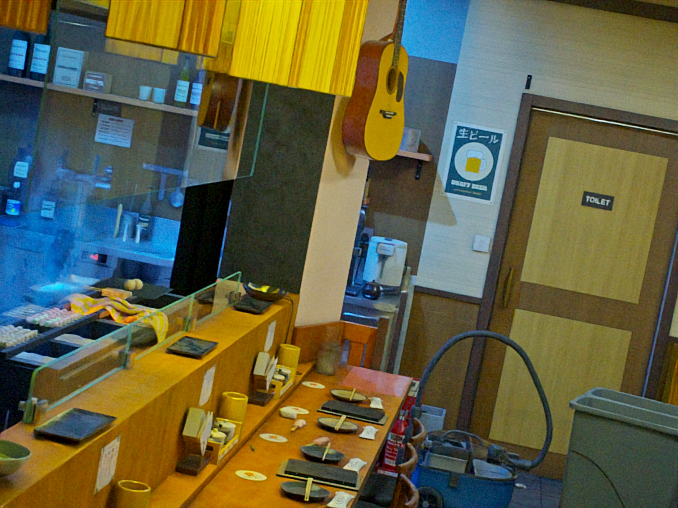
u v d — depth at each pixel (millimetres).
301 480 4473
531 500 7724
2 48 8379
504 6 7979
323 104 6035
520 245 8162
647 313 8101
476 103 8046
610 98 7947
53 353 4140
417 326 8199
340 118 6102
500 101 8027
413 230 8154
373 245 7941
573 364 8177
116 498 3498
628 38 7906
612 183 8060
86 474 3249
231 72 4252
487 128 8049
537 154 8105
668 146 8006
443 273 8153
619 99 7941
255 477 4411
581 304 8145
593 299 8134
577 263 8124
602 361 8154
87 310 4696
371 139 6019
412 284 8182
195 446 4251
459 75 8045
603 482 5850
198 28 3076
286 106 6057
